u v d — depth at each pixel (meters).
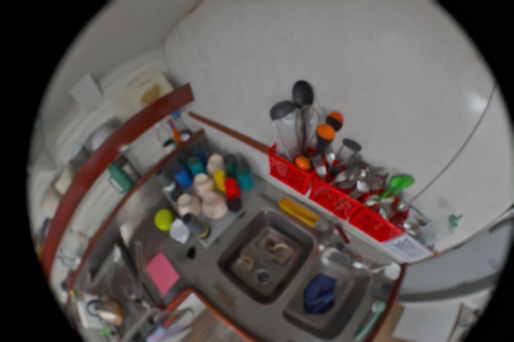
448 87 0.113
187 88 0.708
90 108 0.350
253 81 0.472
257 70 0.425
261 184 0.898
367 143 0.380
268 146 0.694
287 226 0.836
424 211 0.345
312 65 0.316
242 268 0.777
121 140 0.514
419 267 0.618
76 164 0.377
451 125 0.157
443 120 0.170
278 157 0.488
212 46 0.420
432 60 0.105
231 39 0.361
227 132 0.801
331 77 0.313
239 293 0.557
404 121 0.258
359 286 0.621
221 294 0.548
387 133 0.315
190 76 0.650
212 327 0.996
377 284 0.539
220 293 0.550
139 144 0.798
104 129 0.429
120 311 0.303
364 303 0.492
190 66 0.583
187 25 0.357
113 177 0.632
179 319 0.740
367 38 0.177
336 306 0.626
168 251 0.644
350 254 0.499
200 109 0.847
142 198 0.797
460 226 0.227
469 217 0.184
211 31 0.357
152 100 0.639
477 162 0.120
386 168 0.384
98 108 0.414
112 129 0.488
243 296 0.550
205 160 0.953
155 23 0.239
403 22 0.087
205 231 0.668
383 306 0.435
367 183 0.397
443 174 0.236
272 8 0.216
